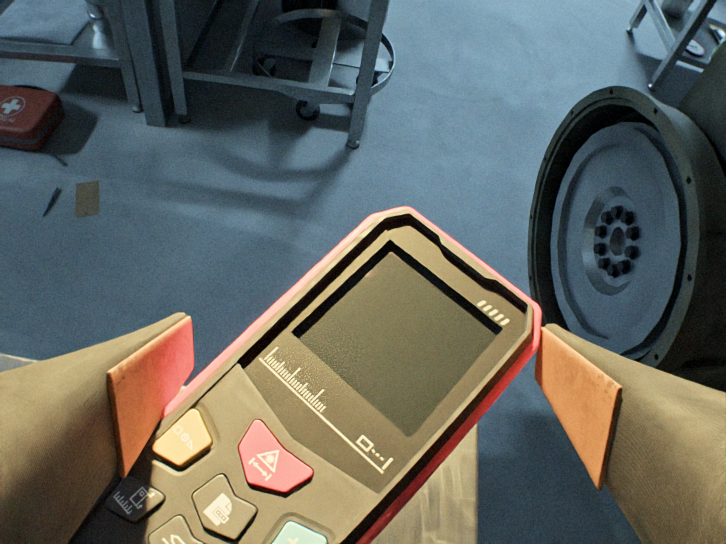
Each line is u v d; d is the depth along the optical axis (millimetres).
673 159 791
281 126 1608
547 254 1199
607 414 92
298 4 1780
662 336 762
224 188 1460
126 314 1233
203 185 1454
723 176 726
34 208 1336
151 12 1240
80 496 77
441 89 1809
